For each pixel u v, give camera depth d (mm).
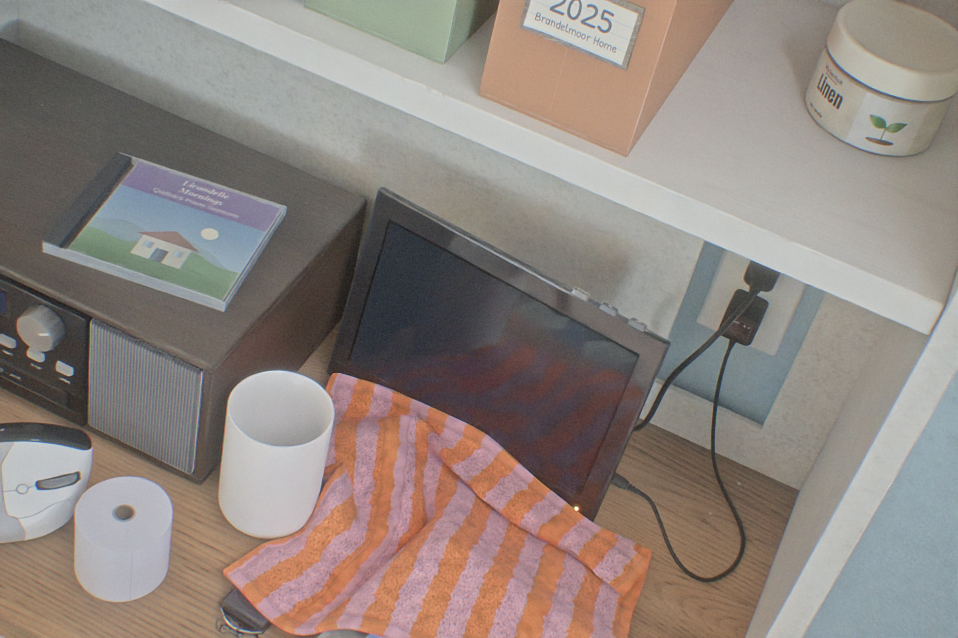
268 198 1149
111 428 1085
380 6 811
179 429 1052
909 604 1279
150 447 1079
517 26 766
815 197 794
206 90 1234
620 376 1071
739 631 1097
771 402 1214
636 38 742
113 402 1066
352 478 1116
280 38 818
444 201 1198
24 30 1279
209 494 1092
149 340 1012
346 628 985
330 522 1051
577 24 750
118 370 1042
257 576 1024
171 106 1260
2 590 995
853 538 852
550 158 791
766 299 1150
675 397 1218
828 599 1315
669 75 807
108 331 1022
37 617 985
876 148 835
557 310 1077
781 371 1191
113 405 1068
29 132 1150
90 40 1255
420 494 1118
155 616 1004
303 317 1145
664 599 1106
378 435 1135
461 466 1133
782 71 888
